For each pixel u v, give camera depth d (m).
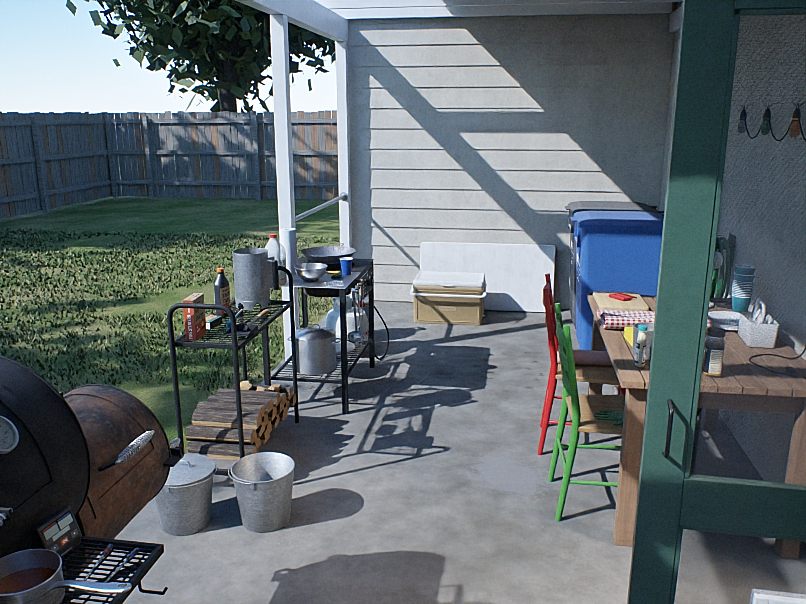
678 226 1.493
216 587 2.678
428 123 6.294
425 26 6.096
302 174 14.838
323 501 3.281
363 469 3.579
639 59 5.894
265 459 3.198
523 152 6.236
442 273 6.276
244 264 3.676
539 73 6.048
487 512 3.188
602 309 3.683
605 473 3.532
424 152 6.369
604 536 3.001
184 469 3.010
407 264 6.647
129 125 15.156
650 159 6.083
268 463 3.201
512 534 3.019
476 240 6.493
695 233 1.490
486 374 4.891
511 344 5.530
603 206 5.664
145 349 5.434
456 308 6.013
